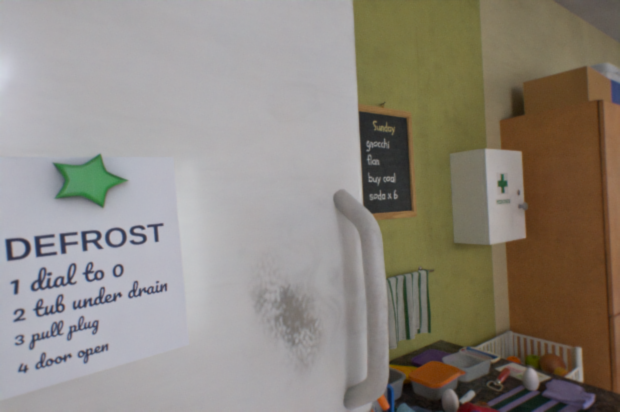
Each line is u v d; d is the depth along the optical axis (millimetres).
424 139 1514
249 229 337
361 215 366
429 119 1536
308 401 369
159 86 295
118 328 273
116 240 274
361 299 414
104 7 274
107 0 276
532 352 1781
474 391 1086
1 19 240
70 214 258
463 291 1641
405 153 1425
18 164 242
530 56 2078
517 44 1994
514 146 1810
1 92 239
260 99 348
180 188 303
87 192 255
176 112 302
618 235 1584
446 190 1590
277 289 352
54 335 251
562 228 1658
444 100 1600
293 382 360
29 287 243
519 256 1811
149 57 292
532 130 1742
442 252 1561
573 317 1638
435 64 1571
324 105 392
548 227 1703
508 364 1278
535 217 1746
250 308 336
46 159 251
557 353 1602
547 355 1576
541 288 1738
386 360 358
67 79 260
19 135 243
